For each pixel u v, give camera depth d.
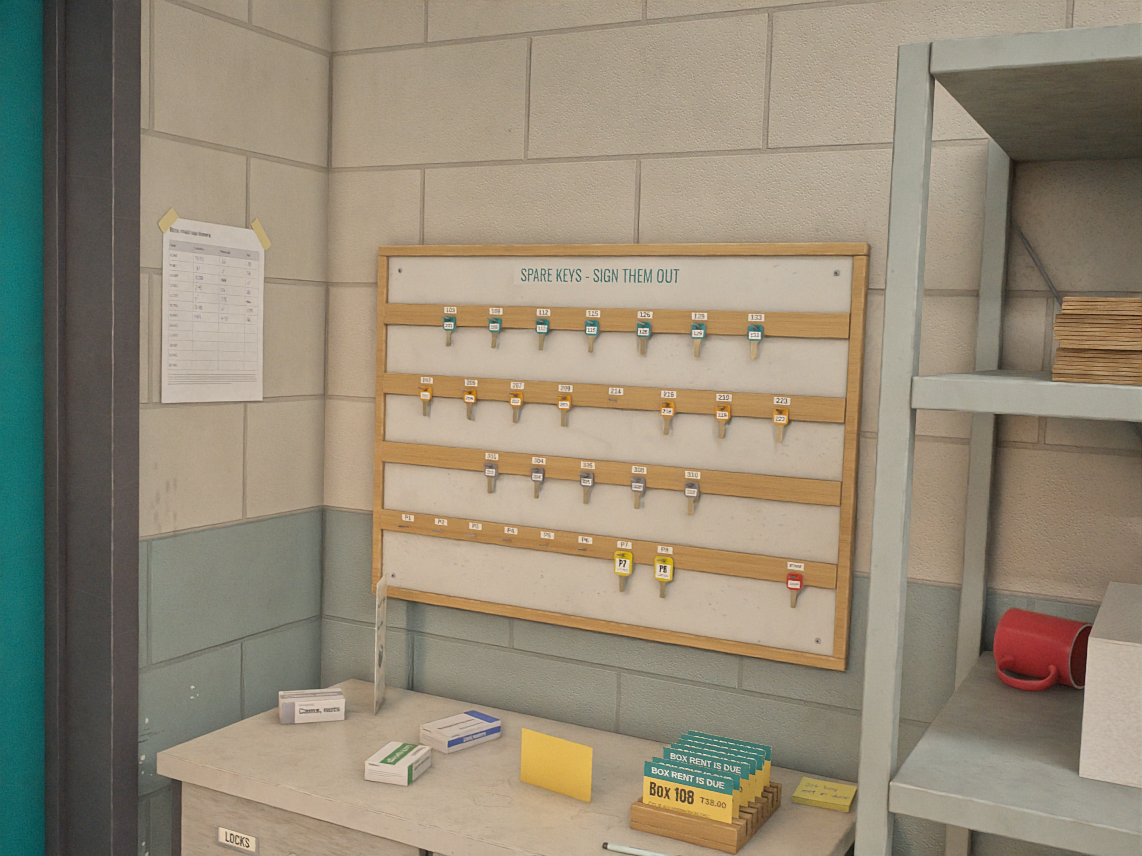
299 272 2.028
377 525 2.041
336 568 2.120
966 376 1.125
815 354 1.671
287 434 2.028
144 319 1.737
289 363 2.021
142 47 1.700
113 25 1.639
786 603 1.712
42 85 1.693
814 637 1.695
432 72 1.966
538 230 1.888
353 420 2.083
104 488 1.698
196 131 1.801
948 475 1.610
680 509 1.782
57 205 1.692
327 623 2.137
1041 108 1.187
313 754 1.729
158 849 1.830
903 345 1.079
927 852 1.652
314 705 1.865
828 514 1.675
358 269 2.060
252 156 1.910
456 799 1.581
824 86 1.660
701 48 1.742
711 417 1.750
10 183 1.658
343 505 2.105
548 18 1.858
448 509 1.980
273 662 2.035
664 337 1.778
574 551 1.860
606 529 1.842
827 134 1.662
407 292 1.995
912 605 1.643
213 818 1.680
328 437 2.112
